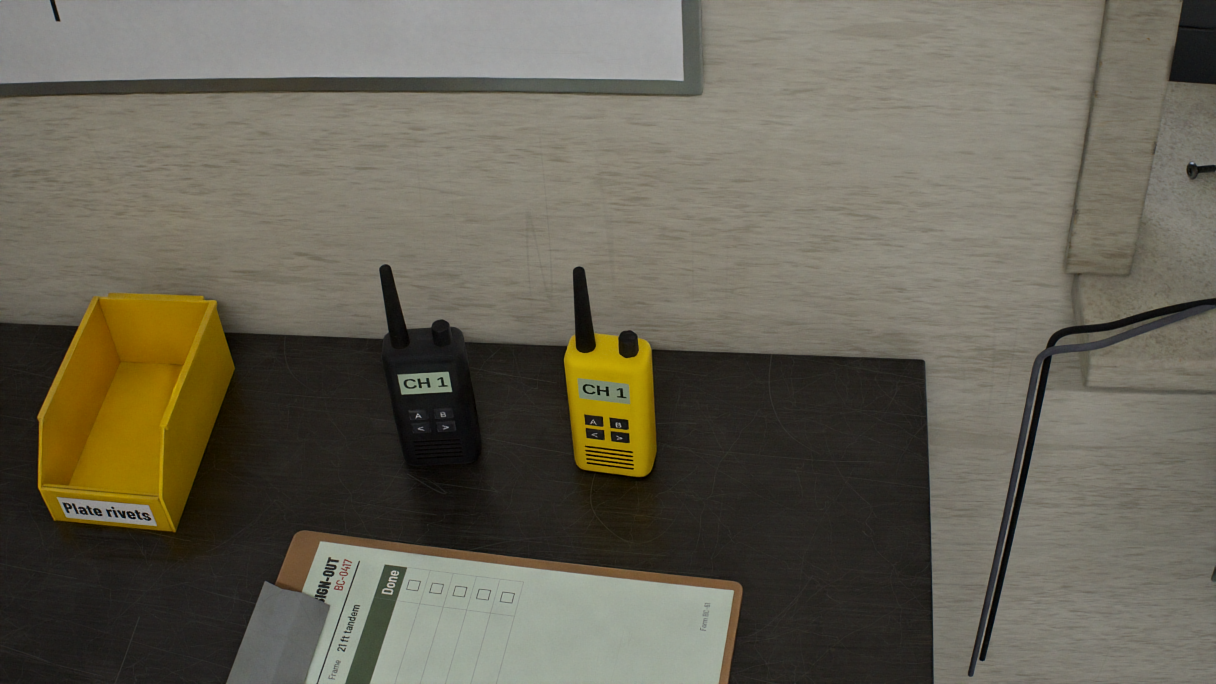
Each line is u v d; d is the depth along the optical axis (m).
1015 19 0.986
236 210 1.181
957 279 1.149
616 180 1.121
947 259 1.137
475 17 1.020
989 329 1.181
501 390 1.206
